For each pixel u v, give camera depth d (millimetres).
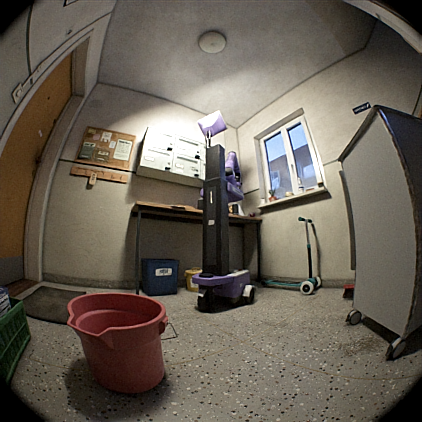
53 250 1034
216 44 1171
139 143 1728
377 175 411
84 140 1354
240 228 2302
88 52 775
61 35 297
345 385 150
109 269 1316
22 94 309
